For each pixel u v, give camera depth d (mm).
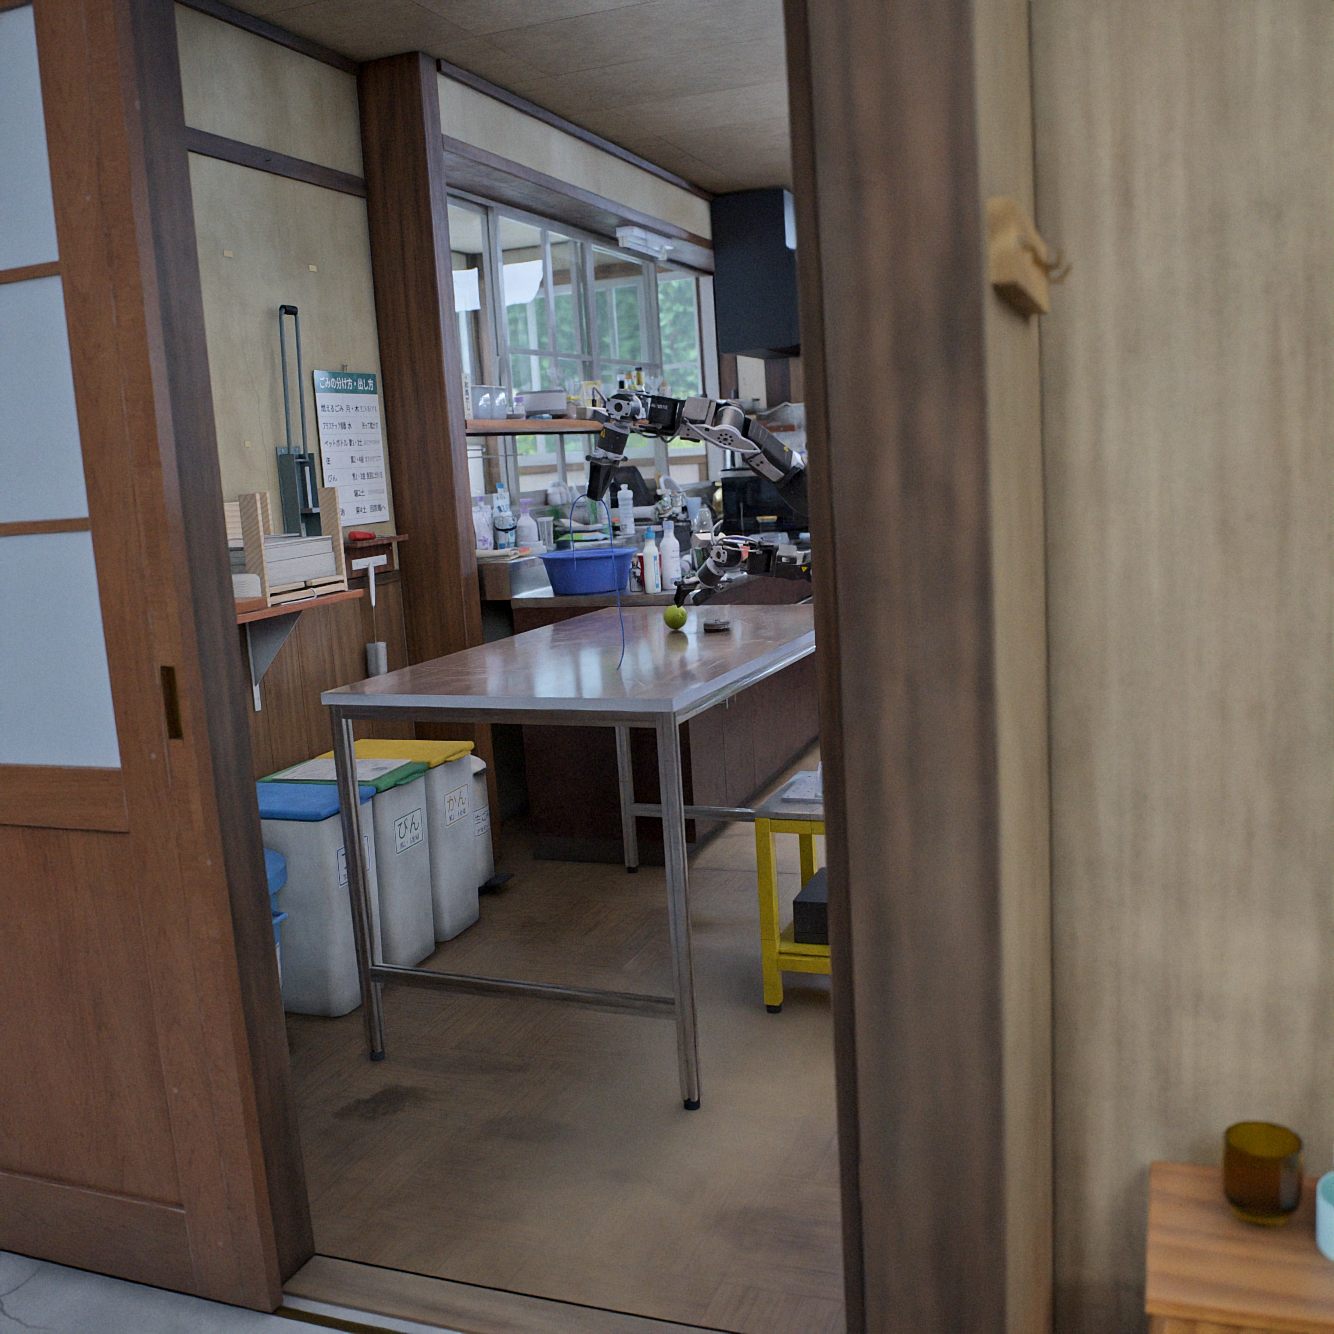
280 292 3532
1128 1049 1494
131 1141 2027
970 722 967
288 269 3564
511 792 4780
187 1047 1933
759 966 3232
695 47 3929
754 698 4598
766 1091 2594
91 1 1689
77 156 1737
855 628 986
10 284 1830
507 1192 2285
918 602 966
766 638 3080
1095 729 1448
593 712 2475
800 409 6998
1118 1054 1499
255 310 3434
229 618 1949
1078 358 1390
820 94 929
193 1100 1947
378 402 3980
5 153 1796
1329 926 1395
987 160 995
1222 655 1389
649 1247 2097
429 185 3835
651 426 2689
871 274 938
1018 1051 1163
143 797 1880
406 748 3602
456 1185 2318
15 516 1897
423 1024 3014
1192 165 1319
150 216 1791
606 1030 2923
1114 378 1381
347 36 3604
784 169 5765
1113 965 1484
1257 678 1380
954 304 922
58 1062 2055
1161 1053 1481
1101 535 1412
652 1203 2223
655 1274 2024
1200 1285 1227
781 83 4383
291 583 3149
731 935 3453
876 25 908
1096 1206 1538
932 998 1013
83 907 1977
